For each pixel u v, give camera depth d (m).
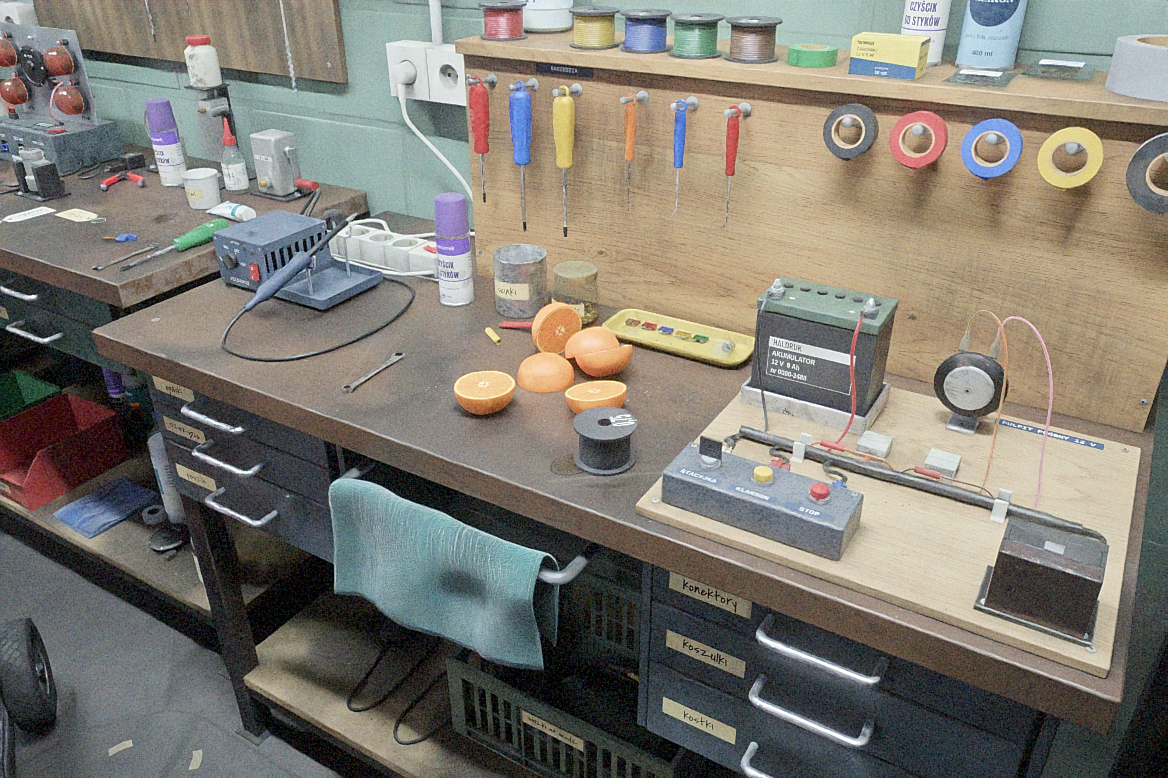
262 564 1.912
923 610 0.784
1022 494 0.919
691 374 1.170
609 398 1.038
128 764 1.673
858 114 1.016
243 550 1.952
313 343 1.256
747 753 0.974
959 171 1.022
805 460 0.975
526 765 1.458
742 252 1.204
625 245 1.296
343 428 1.081
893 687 0.856
